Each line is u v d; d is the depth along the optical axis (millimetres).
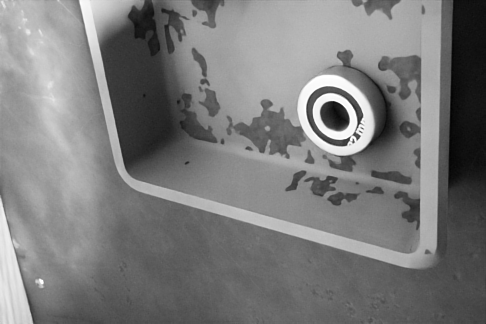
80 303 453
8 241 465
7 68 386
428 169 214
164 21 296
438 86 200
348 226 251
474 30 223
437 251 226
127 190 370
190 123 315
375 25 239
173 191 291
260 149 296
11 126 410
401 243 238
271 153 293
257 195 276
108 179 376
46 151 399
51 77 366
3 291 473
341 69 250
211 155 306
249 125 294
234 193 280
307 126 262
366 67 249
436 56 197
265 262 330
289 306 334
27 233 454
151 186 299
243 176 288
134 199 370
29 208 439
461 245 261
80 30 336
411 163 255
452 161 248
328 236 251
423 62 200
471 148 242
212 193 284
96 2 273
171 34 298
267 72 276
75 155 384
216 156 305
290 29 261
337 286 309
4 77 392
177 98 312
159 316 405
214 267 355
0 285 469
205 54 291
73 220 414
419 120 245
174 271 377
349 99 246
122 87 292
